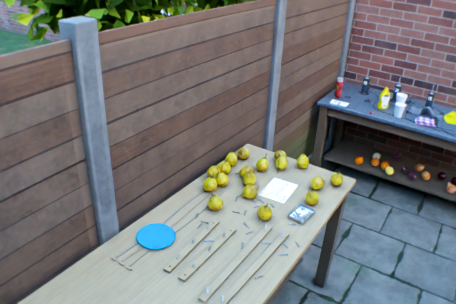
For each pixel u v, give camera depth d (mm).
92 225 1762
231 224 1967
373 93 3829
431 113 3348
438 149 3862
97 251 1762
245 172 2296
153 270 1678
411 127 3180
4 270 1429
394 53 3760
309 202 2097
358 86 3998
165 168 2093
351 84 4043
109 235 1829
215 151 2467
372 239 3179
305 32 3065
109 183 1730
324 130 3686
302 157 2425
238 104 2530
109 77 1593
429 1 3403
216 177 2226
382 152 4098
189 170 2289
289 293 2672
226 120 2466
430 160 3950
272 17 2558
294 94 3244
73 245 1698
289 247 1833
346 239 3174
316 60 3434
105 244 1805
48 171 1478
